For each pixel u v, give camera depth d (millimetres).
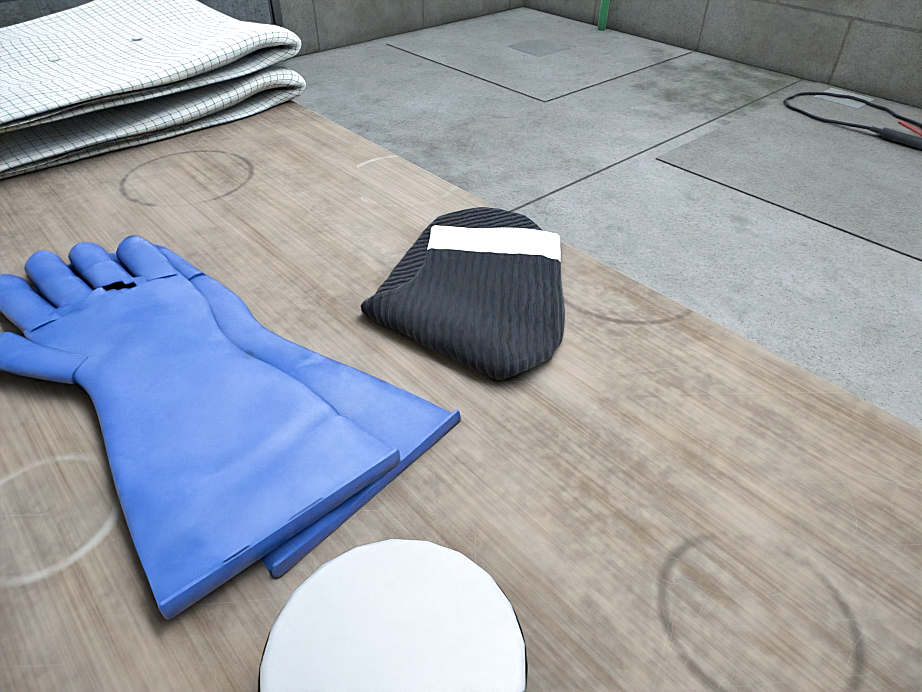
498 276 410
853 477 300
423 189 522
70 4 1833
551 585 257
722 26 2354
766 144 1778
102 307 370
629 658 236
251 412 310
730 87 2154
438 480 297
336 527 276
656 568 264
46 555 266
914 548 272
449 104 2008
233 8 2133
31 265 410
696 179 1617
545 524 279
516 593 255
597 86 2150
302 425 303
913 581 260
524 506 286
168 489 272
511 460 306
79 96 528
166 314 368
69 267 426
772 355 367
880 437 320
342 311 395
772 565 265
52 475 297
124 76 568
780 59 2254
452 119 1912
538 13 2881
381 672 187
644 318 393
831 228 1434
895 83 2030
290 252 447
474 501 288
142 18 709
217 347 349
